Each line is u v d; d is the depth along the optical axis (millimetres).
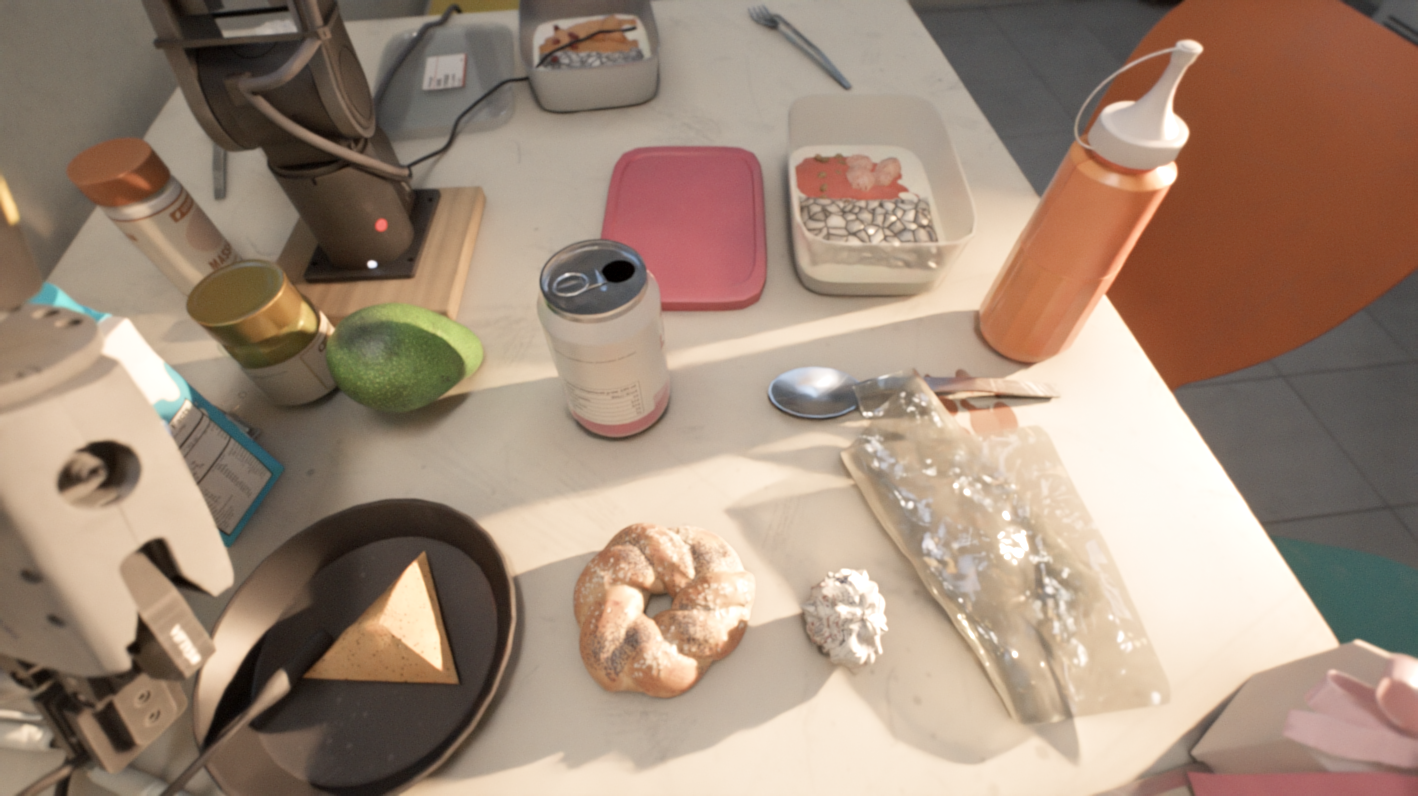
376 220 443
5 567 176
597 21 694
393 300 453
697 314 461
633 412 372
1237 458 1221
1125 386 419
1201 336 718
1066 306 380
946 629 330
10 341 186
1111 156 316
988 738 301
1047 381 422
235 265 377
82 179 383
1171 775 283
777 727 305
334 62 364
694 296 455
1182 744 299
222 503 345
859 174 506
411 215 500
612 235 496
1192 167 727
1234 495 372
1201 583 342
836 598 305
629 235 496
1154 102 302
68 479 182
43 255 522
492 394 422
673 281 466
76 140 564
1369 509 1159
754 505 372
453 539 353
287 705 310
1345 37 594
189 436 317
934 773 293
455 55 662
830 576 315
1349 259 582
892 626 332
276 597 334
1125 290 813
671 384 424
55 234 535
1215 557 351
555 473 387
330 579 346
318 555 346
